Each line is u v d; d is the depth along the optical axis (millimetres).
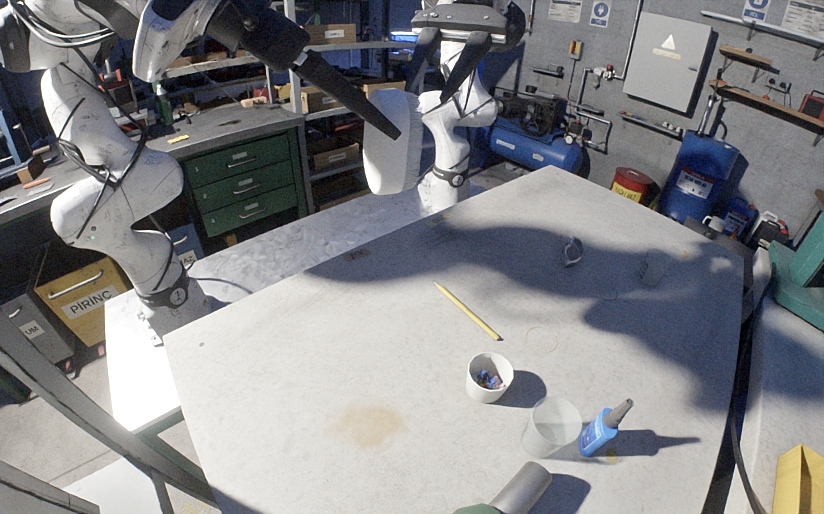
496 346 467
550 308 532
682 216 1850
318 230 981
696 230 947
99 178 397
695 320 504
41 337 911
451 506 289
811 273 428
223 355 424
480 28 356
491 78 3049
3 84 1986
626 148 2342
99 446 856
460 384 415
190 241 1272
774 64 1279
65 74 361
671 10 1624
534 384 414
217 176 1211
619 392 397
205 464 298
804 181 1373
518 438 352
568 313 522
